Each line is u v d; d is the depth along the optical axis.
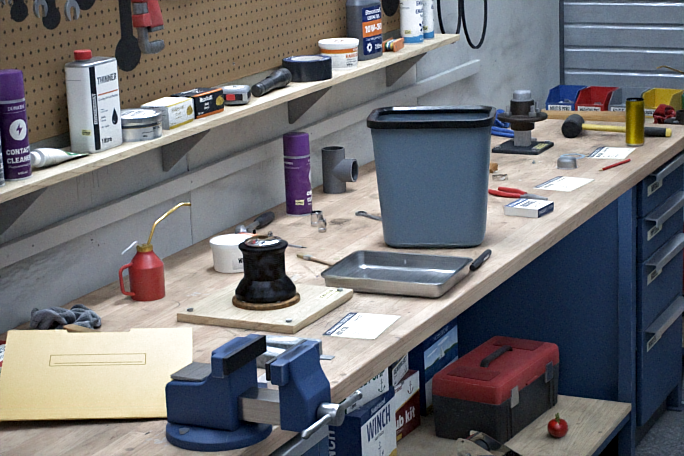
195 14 3.714
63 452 2.554
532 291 4.754
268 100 3.789
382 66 4.333
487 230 3.810
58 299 3.359
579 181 4.265
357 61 4.245
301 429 2.492
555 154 4.624
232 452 2.526
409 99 4.820
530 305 4.767
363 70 4.230
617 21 6.005
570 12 6.076
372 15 4.346
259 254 3.189
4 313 3.202
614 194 4.216
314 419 2.504
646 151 4.613
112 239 3.520
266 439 2.600
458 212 3.628
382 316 3.177
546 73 5.962
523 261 3.628
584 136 4.862
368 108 4.572
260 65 4.001
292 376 2.477
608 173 4.354
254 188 4.066
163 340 2.841
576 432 4.448
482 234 3.661
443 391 4.402
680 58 5.933
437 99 5.068
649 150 4.625
